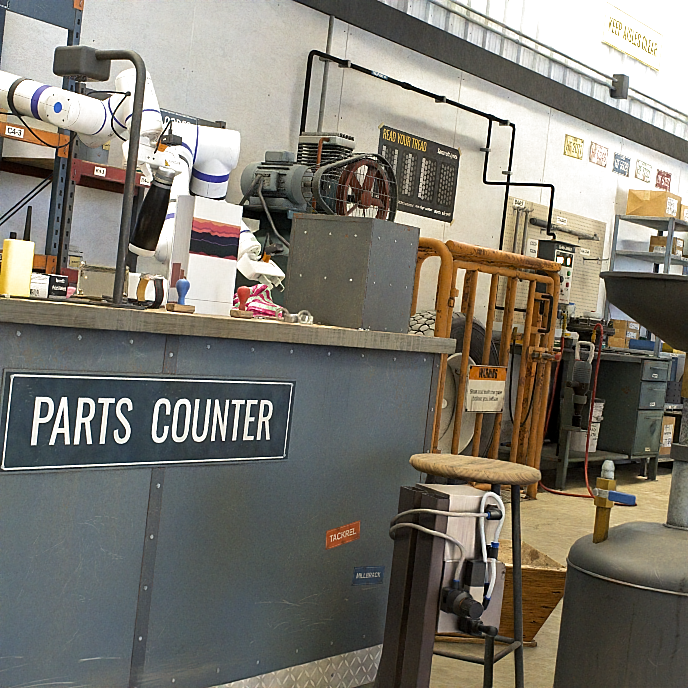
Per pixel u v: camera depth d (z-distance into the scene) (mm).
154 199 3571
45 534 2607
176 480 2899
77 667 2715
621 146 10230
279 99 6845
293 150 6981
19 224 5557
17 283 2618
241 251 3982
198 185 4577
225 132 4534
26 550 2571
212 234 3284
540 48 9026
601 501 2606
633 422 9355
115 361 2712
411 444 3661
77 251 5299
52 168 5507
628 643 2488
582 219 9752
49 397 2574
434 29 7907
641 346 10082
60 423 2604
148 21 6036
